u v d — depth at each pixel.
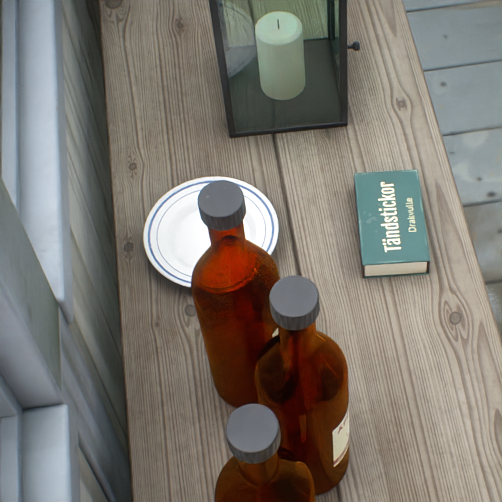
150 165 1.113
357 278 1.031
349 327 1.002
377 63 1.185
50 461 0.773
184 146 1.126
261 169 1.107
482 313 1.007
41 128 0.946
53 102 0.963
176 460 0.932
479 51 1.811
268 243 1.038
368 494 0.912
